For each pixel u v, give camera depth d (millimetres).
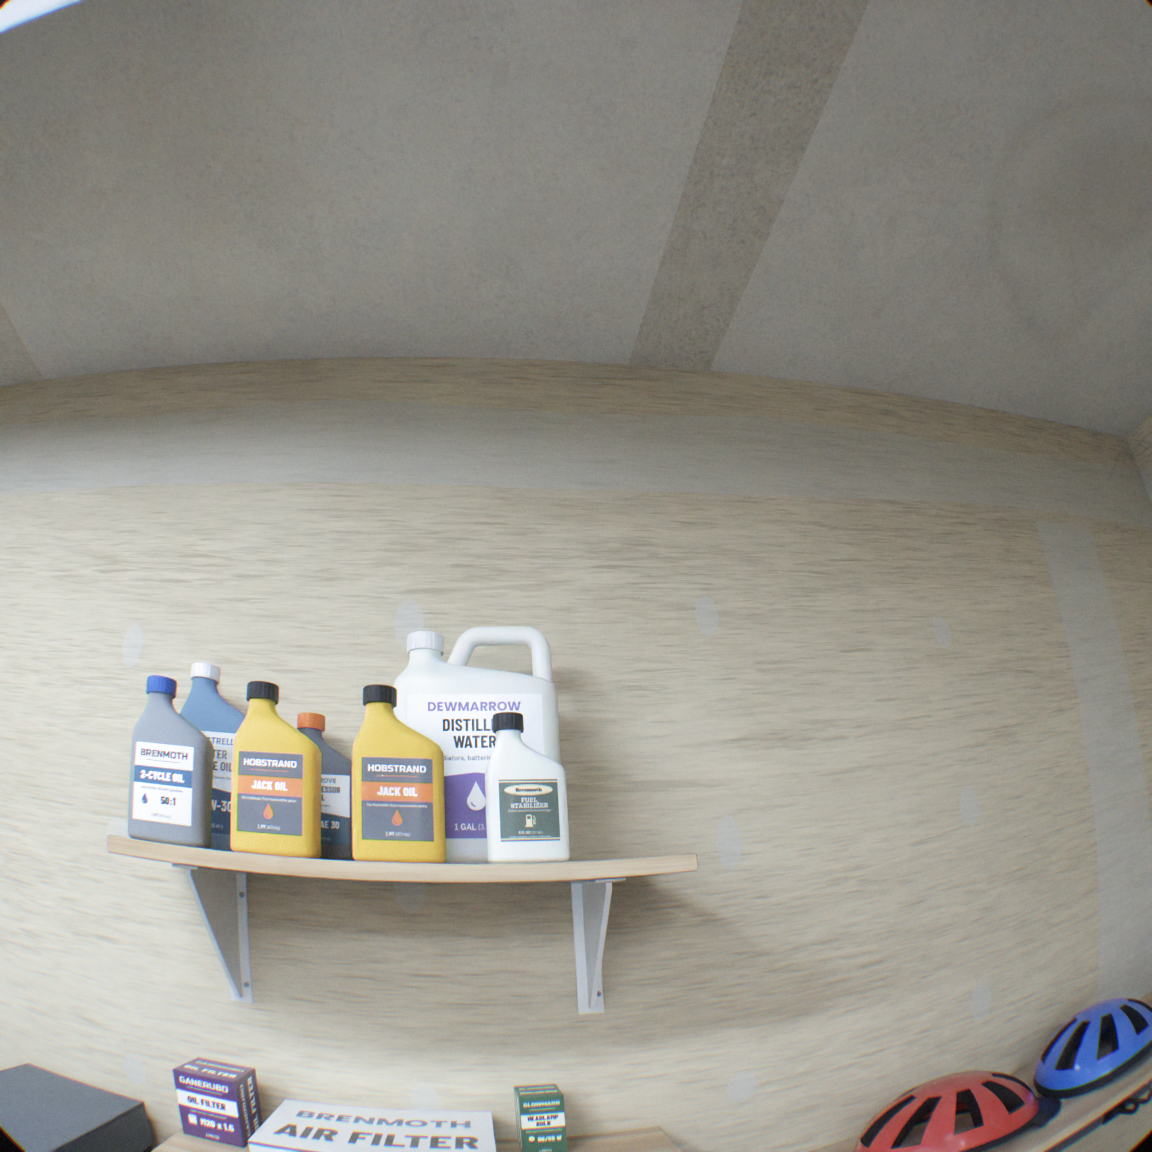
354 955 766
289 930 764
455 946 791
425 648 856
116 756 810
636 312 1074
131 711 839
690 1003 794
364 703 716
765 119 740
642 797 903
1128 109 595
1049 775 988
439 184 824
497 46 640
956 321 1073
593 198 865
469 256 948
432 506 1030
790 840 902
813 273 993
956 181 798
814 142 769
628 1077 742
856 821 923
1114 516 1258
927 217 869
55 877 718
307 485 1016
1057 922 880
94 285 863
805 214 886
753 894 866
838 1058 772
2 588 866
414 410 1092
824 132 752
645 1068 750
